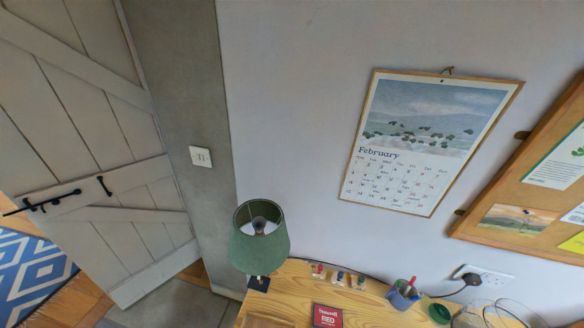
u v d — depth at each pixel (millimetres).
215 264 1184
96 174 851
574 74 366
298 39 451
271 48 476
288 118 561
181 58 546
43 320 1211
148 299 1340
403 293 751
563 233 522
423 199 580
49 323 1201
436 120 461
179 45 528
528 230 541
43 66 641
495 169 490
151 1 487
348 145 558
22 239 1661
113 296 1155
